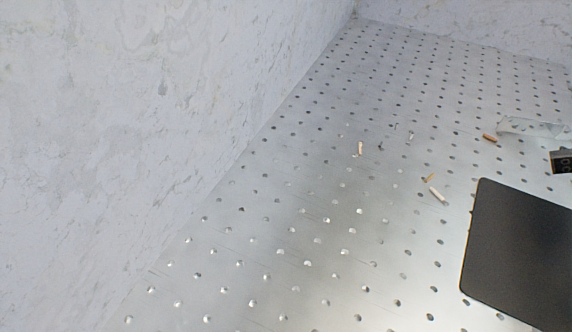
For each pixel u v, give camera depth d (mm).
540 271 620
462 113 959
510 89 1065
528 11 1157
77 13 307
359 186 742
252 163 771
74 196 376
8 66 269
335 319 541
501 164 821
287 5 743
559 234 681
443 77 1091
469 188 759
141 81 411
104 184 413
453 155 833
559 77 1138
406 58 1165
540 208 725
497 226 685
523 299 580
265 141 840
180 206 607
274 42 747
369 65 1115
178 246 614
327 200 710
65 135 339
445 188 754
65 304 421
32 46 281
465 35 1276
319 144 830
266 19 670
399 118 924
